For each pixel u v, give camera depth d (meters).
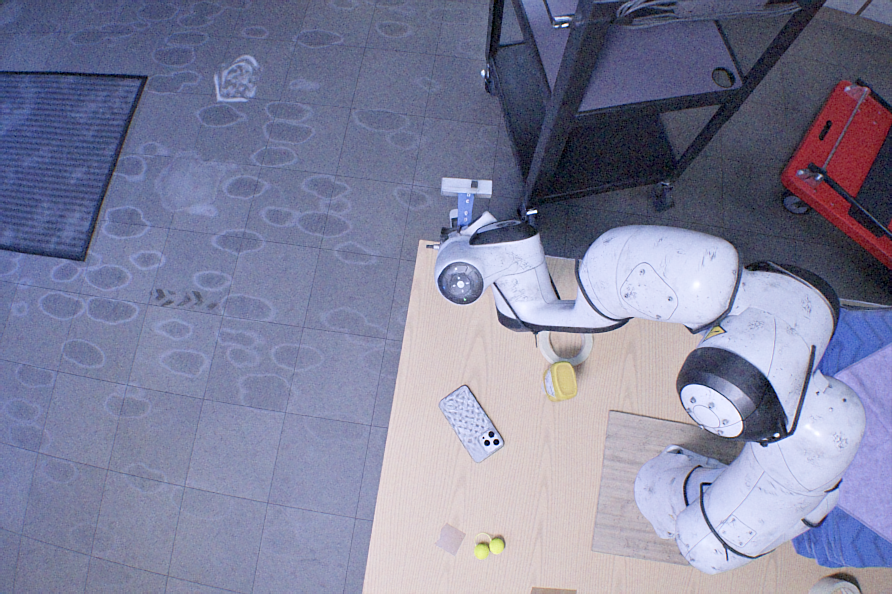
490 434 1.062
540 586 1.001
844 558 0.864
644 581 1.001
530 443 1.069
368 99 2.098
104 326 1.867
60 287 1.905
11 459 1.742
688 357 0.525
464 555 1.016
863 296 1.890
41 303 1.889
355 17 2.203
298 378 1.820
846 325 0.975
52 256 1.929
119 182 2.013
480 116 2.077
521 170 1.796
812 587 0.988
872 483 0.886
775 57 1.187
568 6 1.048
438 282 0.782
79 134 2.065
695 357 0.510
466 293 0.772
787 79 2.133
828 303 0.510
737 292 0.517
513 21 2.195
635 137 1.834
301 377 1.821
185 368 1.829
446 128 2.064
